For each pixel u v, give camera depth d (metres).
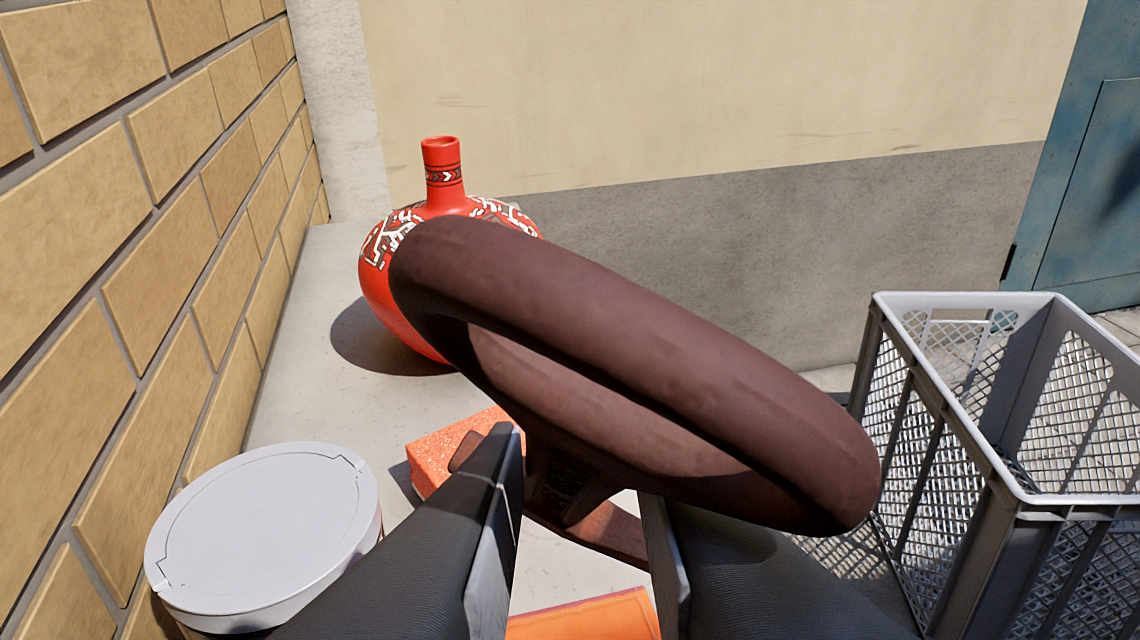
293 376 0.661
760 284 1.609
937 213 1.636
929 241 1.673
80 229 0.354
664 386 0.051
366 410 0.609
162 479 0.410
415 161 1.267
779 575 0.064
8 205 0.295
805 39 1.335
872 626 0.055
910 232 1.644
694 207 1.462
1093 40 1.508
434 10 1.148
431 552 0.071
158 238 0.459
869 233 1.614
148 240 0.442
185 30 0.571
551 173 1.345
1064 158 1.658
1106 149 1.675
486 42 1.194
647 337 0.051
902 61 1.410
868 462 0.054
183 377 0.468
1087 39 1.502
